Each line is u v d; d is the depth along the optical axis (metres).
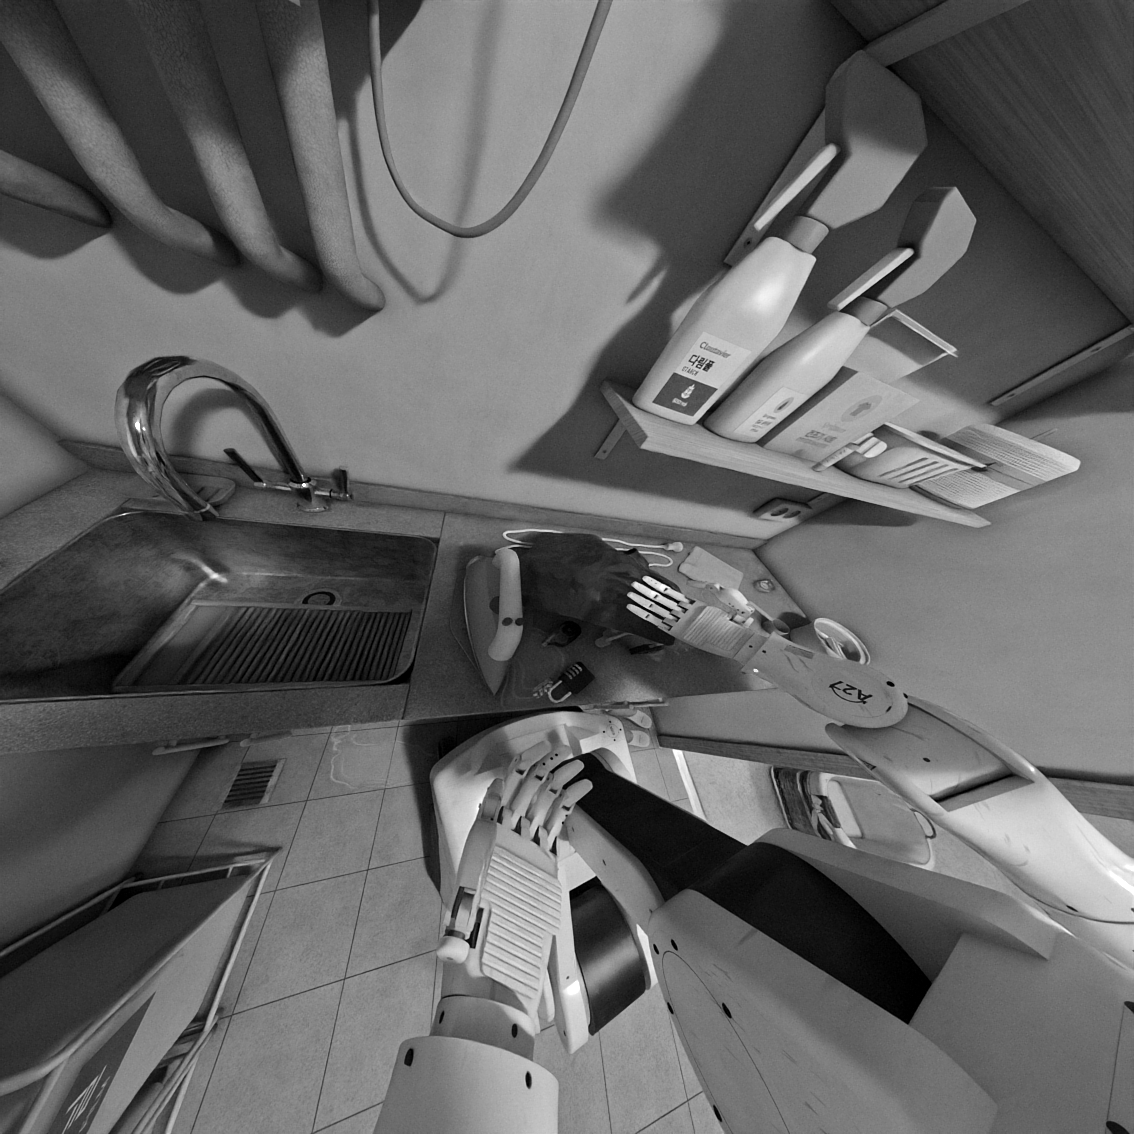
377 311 0.329
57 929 0.538
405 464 0.535
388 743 0.949
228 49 0.196
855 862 0.258
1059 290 0.357
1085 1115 0.119
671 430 0.329
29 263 0.277
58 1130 0.320
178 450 0.474
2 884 0.454
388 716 0.366
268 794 0.798
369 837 0.800
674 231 0.288
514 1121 0.113
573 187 0.259
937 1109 0.126
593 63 0.209
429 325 0.344
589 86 0.217
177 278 0.294
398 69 0.206
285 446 0.427
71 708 0.295
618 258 0.303
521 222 0.276
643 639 0.568
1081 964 0.165
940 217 0.212
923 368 0.437
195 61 0.161
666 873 0.309
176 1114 0.496
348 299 0.269
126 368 0.363
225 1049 0.563
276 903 0.688
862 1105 0.135
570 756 0.837
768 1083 0.174
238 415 0.428
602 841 0.395
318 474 0.542
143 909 0.570
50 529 0.400
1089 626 0.442
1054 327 0.397
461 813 0.639
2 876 0.453
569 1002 0.466
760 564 0.903
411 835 0.825
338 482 0.548
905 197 0.279
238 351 0.355
